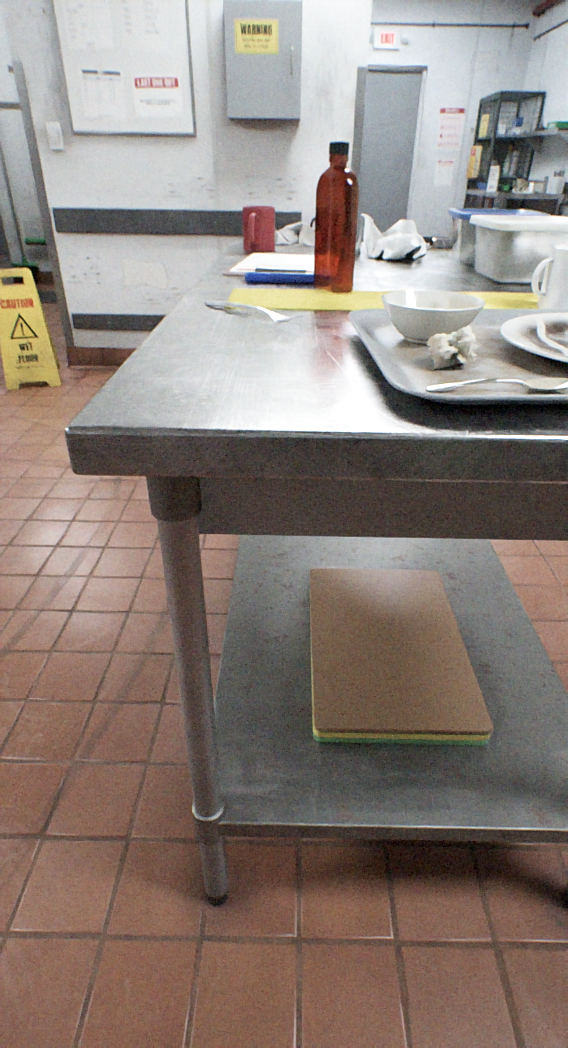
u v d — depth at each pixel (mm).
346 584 1275
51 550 1884
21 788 1166
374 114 6952
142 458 473
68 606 1647
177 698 1368
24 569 1794
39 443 2603
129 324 3416
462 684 1031
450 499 656
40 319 3155
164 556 595
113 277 3298
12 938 941
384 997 880
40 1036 836
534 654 1152
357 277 1115
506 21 6397
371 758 944
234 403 512
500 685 1082
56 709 1337
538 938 951
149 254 3230
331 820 853
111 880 1019
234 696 1050
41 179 3041
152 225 3132
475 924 967
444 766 933
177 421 475
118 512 2096
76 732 1283
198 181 3038
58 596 1684
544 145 6112
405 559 1427
